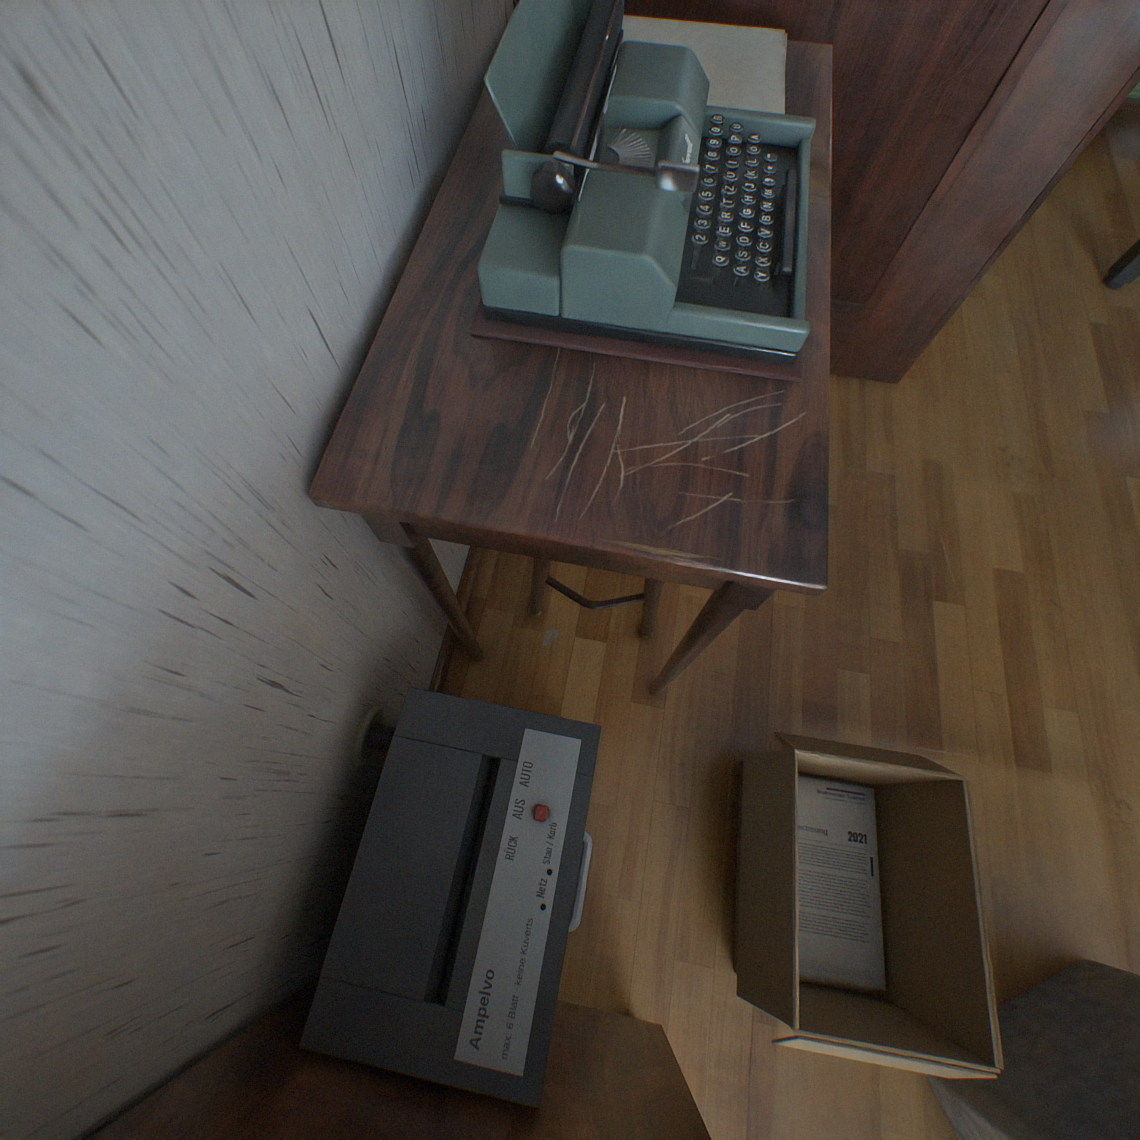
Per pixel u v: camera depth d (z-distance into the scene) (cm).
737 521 46.7
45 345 27.2
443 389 52.1
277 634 51.7
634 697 109.8
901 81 86.1
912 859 87.4
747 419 50.9
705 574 46.3
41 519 28.5
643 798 102.5
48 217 26.4
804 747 81.9
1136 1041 72.0
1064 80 82.4
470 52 71.6
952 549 122.8
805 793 99.3
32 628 29.1
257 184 39.2
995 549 122.8
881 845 96.3
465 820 59.8
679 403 51.5
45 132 25.6
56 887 33.2
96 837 35.5
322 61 43.6
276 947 62.6
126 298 31.0
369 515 48.7
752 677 111.4
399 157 58.3
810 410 51.3
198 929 47.8
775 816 80.0
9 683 28.4
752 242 56.1
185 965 46.9
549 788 61.0
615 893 96.5
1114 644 114.4
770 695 110.0
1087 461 132.0
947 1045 71.2
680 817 101.3
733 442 49.9
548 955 55.0
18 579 27.9
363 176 52.2
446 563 101.9
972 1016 70.9
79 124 27.0
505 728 63.6
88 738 33.6
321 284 48.7
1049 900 96.3
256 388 42.8
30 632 29.0
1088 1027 77.5
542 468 48.7
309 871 67.6
